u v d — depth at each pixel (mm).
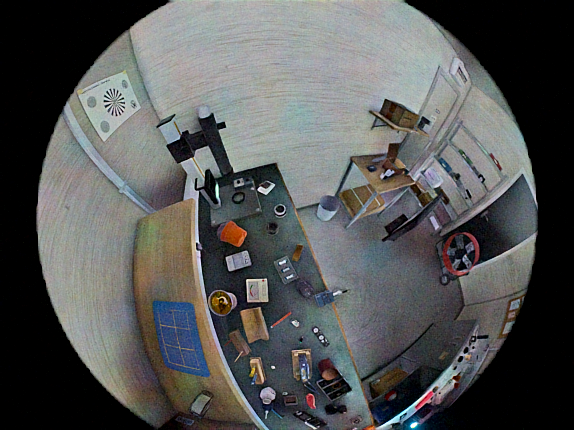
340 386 357
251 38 263
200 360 160
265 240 750
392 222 1754
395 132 1000
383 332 1094
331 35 276
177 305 213
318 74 502
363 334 1116
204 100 475
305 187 1445
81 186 87
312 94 616
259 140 820
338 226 1738
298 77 507
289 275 652
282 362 455
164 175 505
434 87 446
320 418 222
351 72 491
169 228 299
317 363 448
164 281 236
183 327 192
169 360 141
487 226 682
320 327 544
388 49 289
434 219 1667
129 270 223
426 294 1240
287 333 532
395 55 315
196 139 415
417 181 1869
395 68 412
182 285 238
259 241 746
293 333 532
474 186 841
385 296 1308
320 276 664
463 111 532
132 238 269
